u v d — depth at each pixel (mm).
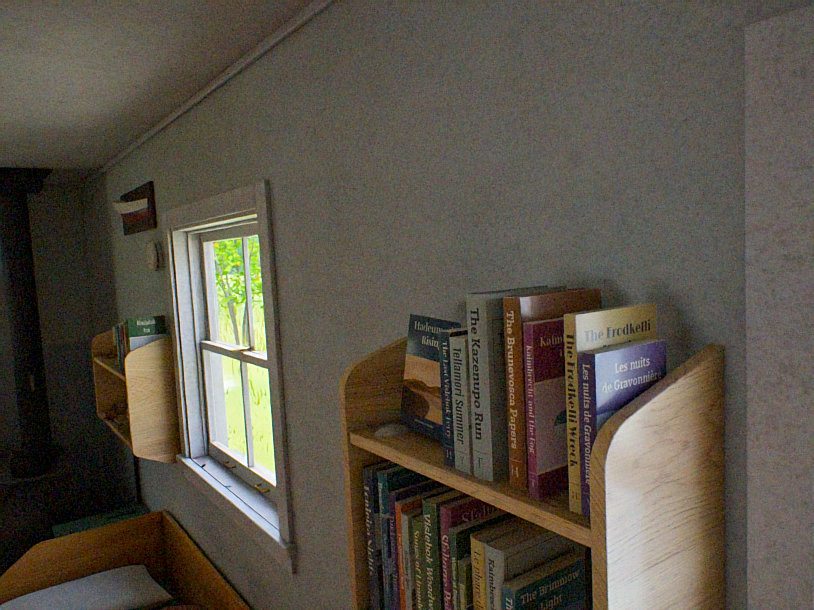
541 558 804
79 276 4273
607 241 826
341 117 1355
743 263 685
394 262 1239
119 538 2869
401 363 1067
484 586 807
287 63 1542
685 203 733
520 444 730
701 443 690
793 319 633
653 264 774
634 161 783
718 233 704
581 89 838
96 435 4350
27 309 3547
